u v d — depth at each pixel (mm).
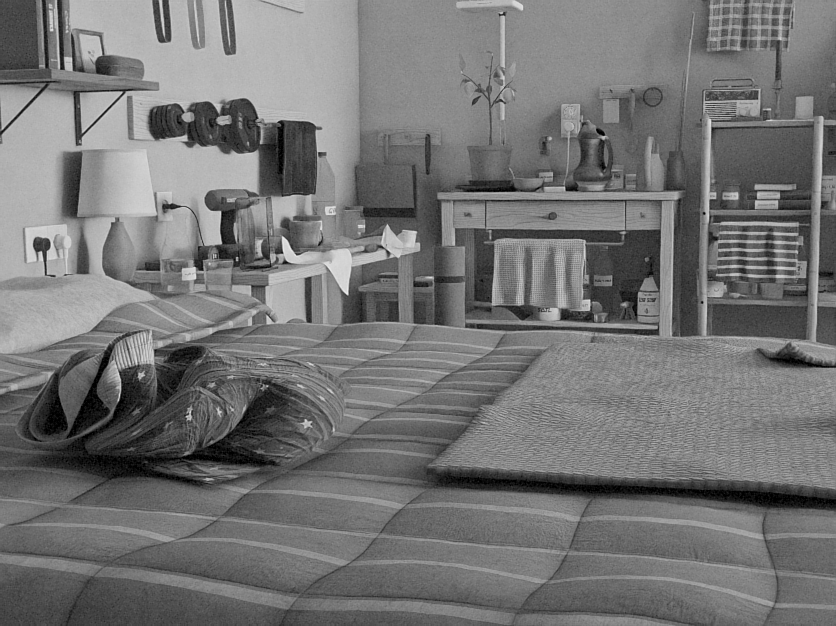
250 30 3938
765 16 4322
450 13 4757
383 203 4896
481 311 4706
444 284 4228
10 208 2770
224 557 954
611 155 4266
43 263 2898
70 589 927
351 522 1095
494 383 1759
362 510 1126
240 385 1283
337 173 4715
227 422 1251
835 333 4455
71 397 1284
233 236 3327
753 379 1707
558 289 4276
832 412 1475
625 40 4560
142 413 1257
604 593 859
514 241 4315
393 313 4990
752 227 4090
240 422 1307
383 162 4922
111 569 943
